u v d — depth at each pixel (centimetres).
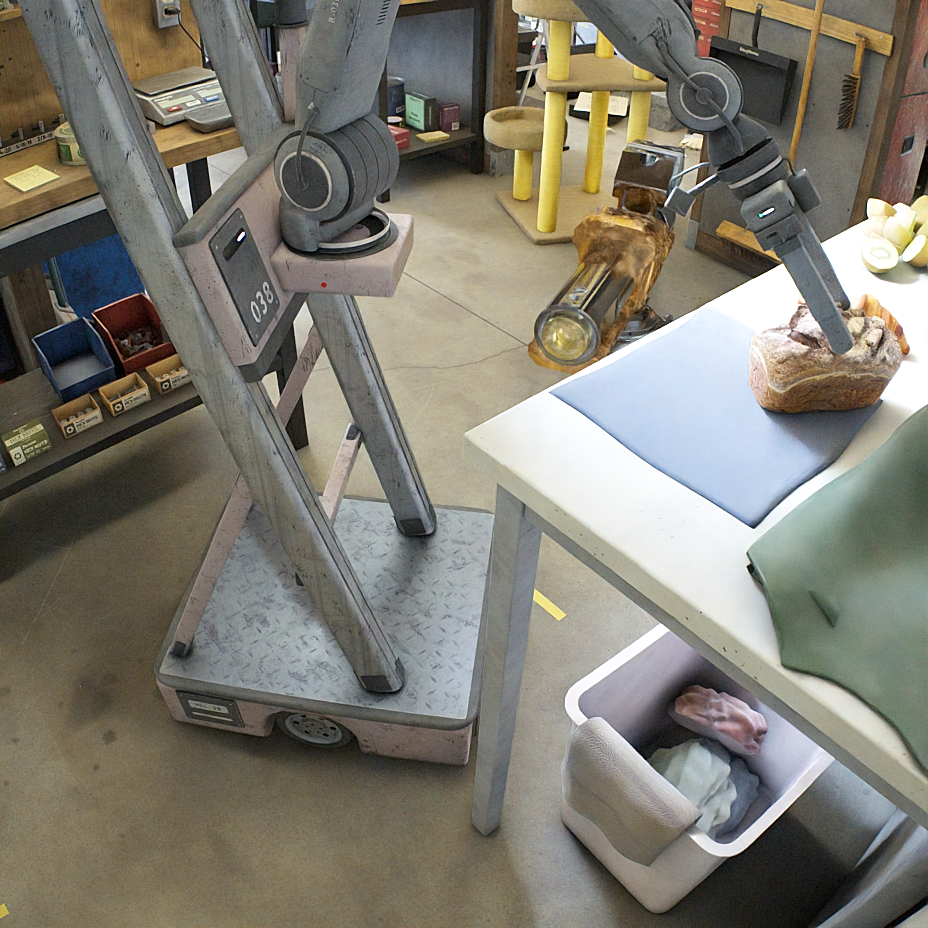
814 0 218.3
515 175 327.5
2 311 220.0
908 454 66.2
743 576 65.0
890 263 105.9
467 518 169.2
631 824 103.9
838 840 131.5
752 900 124.1
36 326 188.0
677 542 67.9
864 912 63.1
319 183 92.1
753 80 245.1
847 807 136.7
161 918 120.3
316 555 114.9
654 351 89.6
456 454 213.8
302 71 85.1
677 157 238.0
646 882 118.6
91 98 72.7
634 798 101.6
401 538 164.7
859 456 76.8
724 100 67.6
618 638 169.6
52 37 68.1
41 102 154.6
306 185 92.6
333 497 135.5
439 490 203.4
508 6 308.4
